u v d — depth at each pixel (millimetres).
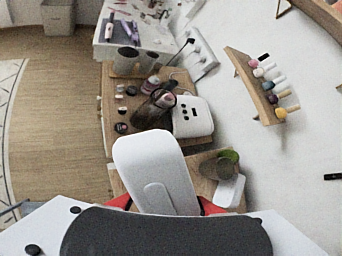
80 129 1044
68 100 1075
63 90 1080
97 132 1099
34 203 579
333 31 140
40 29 1124
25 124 835
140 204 81
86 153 998
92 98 1182
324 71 223
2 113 744
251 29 380
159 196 83
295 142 318
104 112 450
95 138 1074
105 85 486
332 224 155
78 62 1236
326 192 212
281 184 343
